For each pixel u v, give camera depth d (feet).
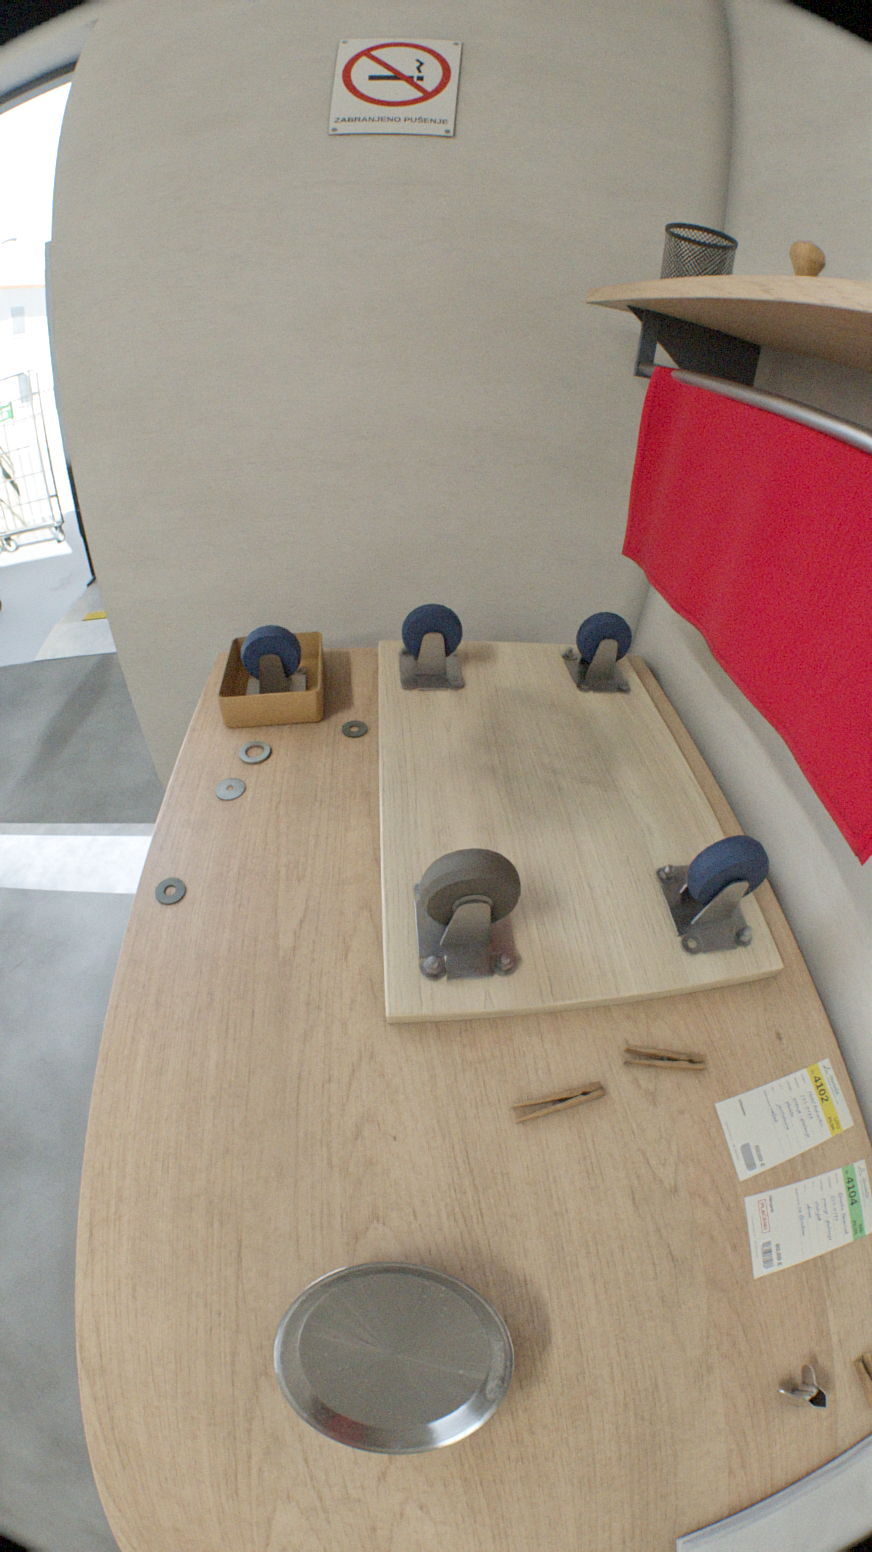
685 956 1.531
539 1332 0.853
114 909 4.792
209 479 2.186
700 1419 0.614
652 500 1.646
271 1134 1.179
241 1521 0.363
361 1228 1.033
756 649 1.199
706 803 1.996
